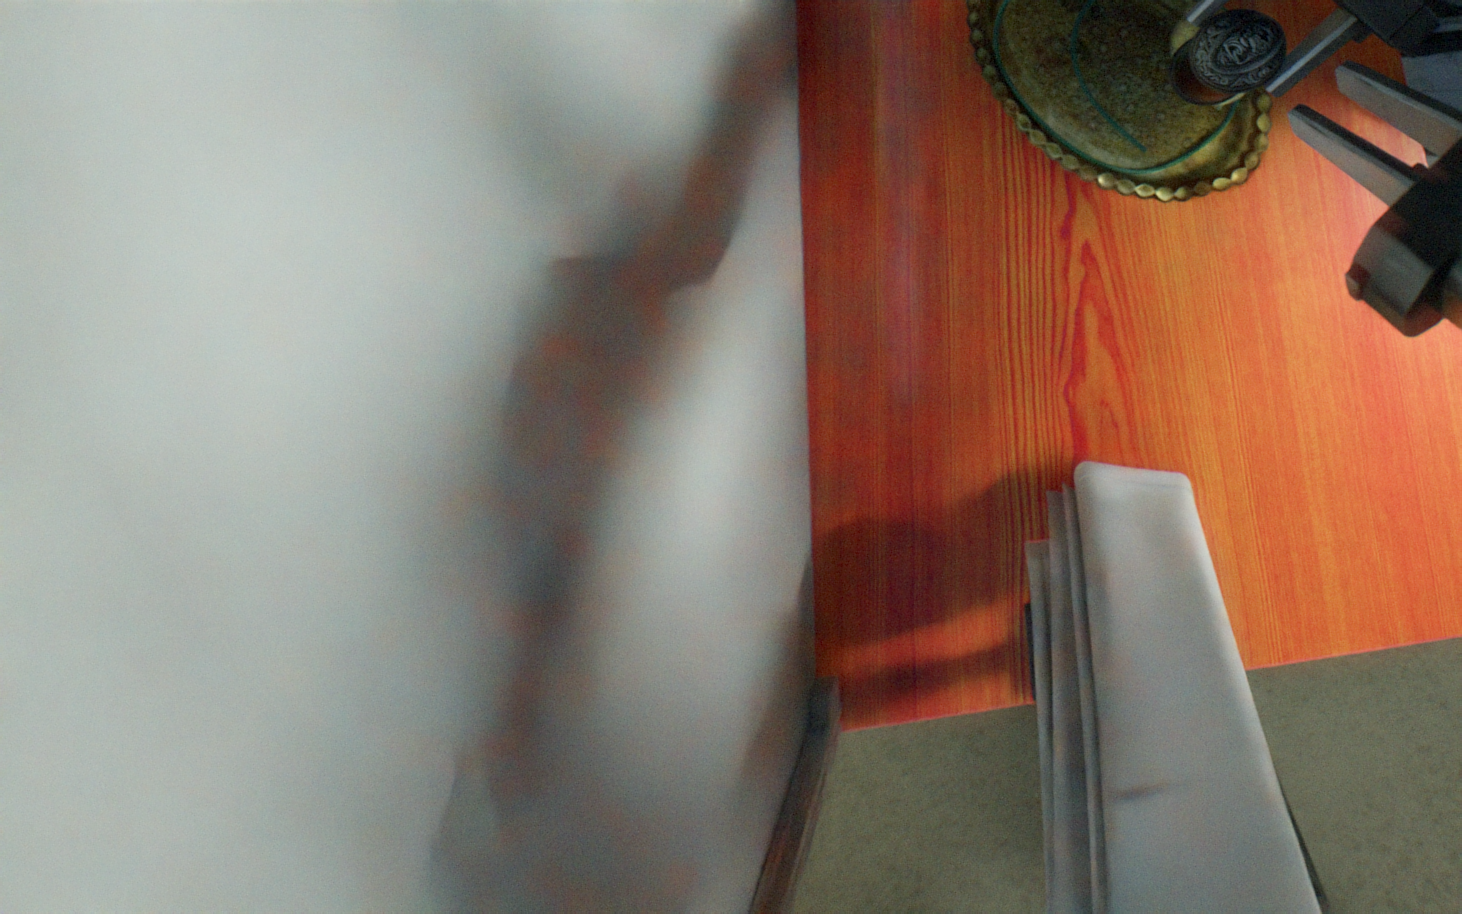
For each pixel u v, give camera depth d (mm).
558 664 224
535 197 236
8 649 108
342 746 156
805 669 434
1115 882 265
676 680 291
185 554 131
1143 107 545
